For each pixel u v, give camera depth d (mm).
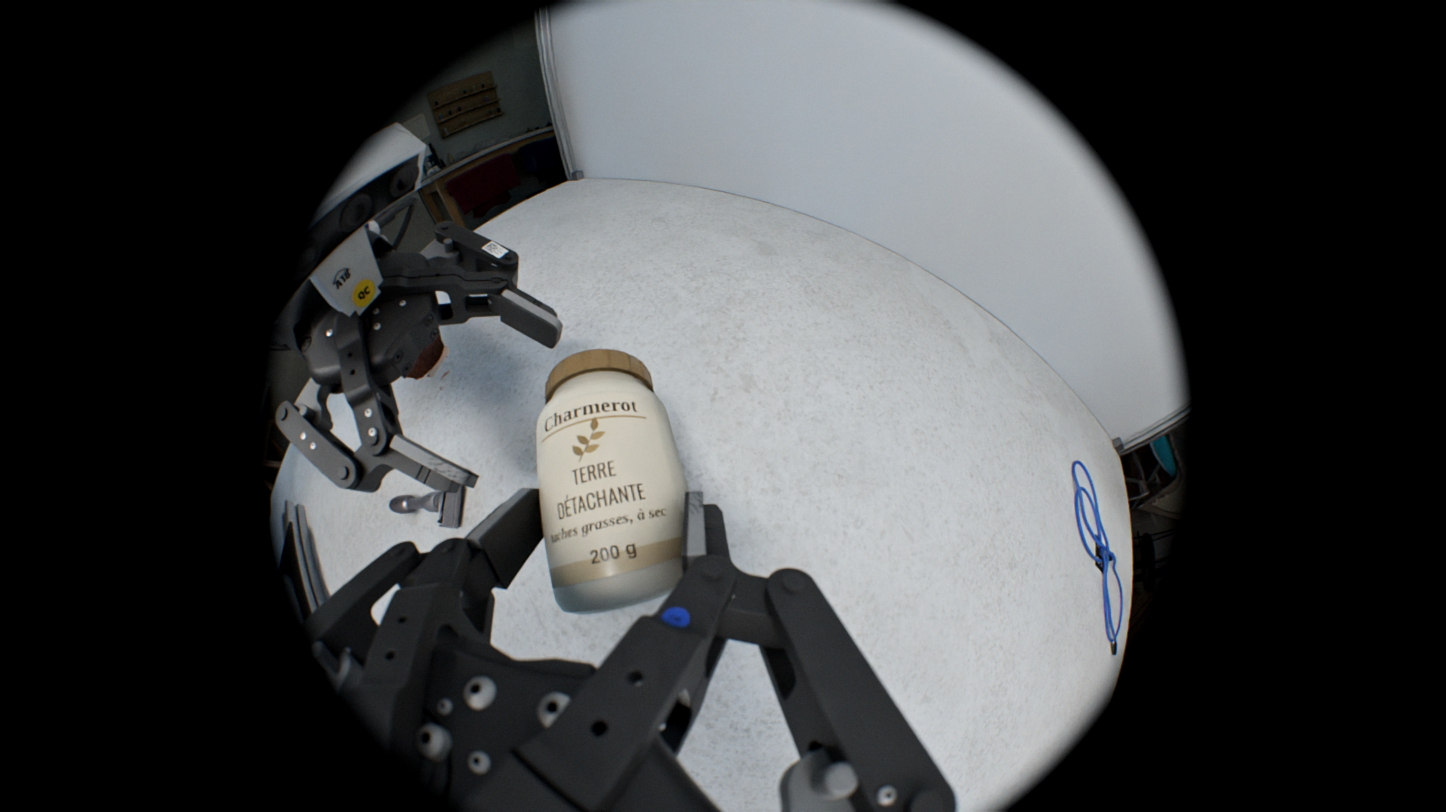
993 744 90
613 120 374
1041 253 226
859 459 216
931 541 188
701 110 321
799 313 290
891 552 183
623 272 307
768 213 429
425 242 1053
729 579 55
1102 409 286
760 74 227
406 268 59
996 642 144
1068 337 279
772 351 260
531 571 158
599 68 245
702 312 278
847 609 164
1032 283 275
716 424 220
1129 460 665
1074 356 289
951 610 161
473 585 51
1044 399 293
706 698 133
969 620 156
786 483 203
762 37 159
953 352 298
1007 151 146
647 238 353
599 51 203
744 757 113
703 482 199
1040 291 273
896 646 151
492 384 223
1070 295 229
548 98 301
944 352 294
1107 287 155
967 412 253
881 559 181
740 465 207
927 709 124
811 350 265
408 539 147
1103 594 142
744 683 140
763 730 124
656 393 229
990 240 280
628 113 353
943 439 233
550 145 1052
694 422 220
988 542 187
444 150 699
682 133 378
